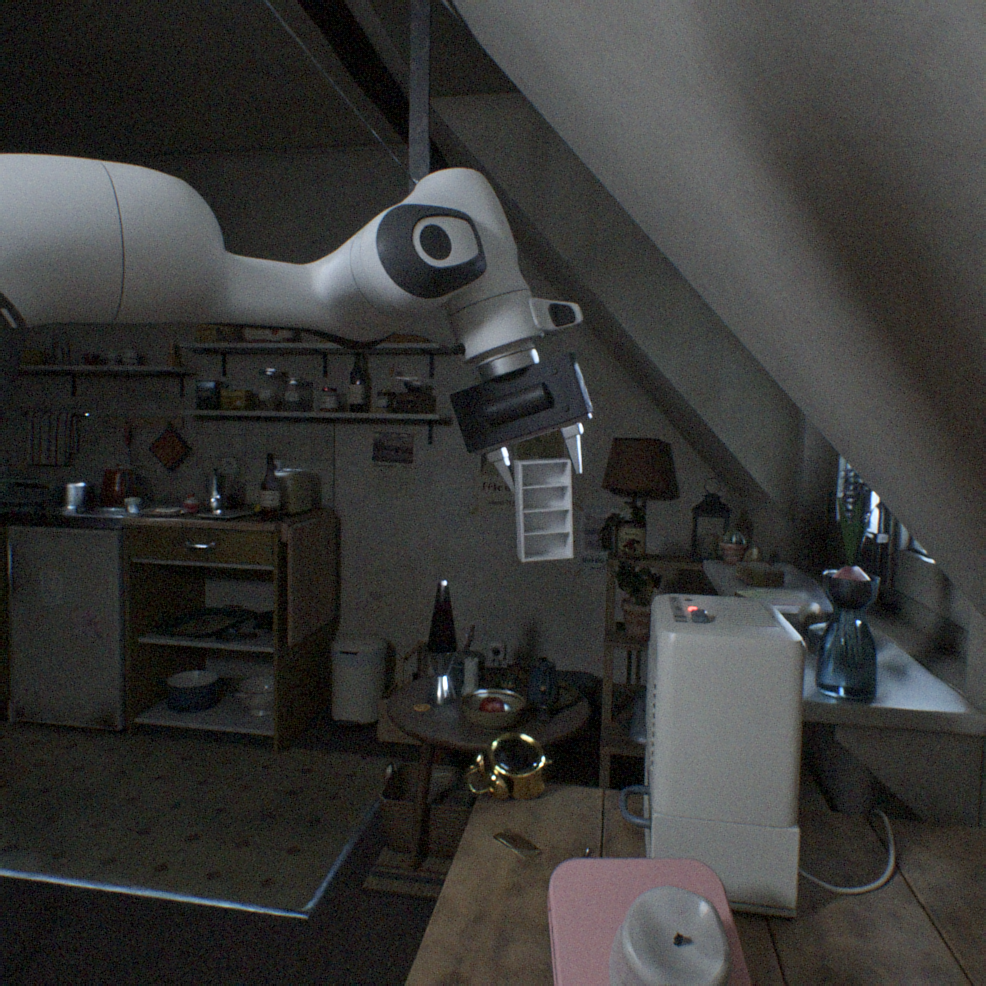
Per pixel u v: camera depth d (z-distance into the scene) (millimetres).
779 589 1583
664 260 1914
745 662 664
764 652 661
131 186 499
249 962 1780
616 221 1929
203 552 2911
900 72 306
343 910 1978
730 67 427
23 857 2185
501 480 3271
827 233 478
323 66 2563
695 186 631
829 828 836
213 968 1758
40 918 1922
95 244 481
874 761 924
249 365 3444
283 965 1772
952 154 316
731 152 514
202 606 3513
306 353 3392
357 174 3297
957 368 460
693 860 606
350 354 3356
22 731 3065
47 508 3180
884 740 920
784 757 663
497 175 1974
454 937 645
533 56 768
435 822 2193
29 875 2097
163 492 3554
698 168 593
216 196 3419
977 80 274
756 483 1956
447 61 1792
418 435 3325
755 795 670
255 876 2116
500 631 3318
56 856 2193
